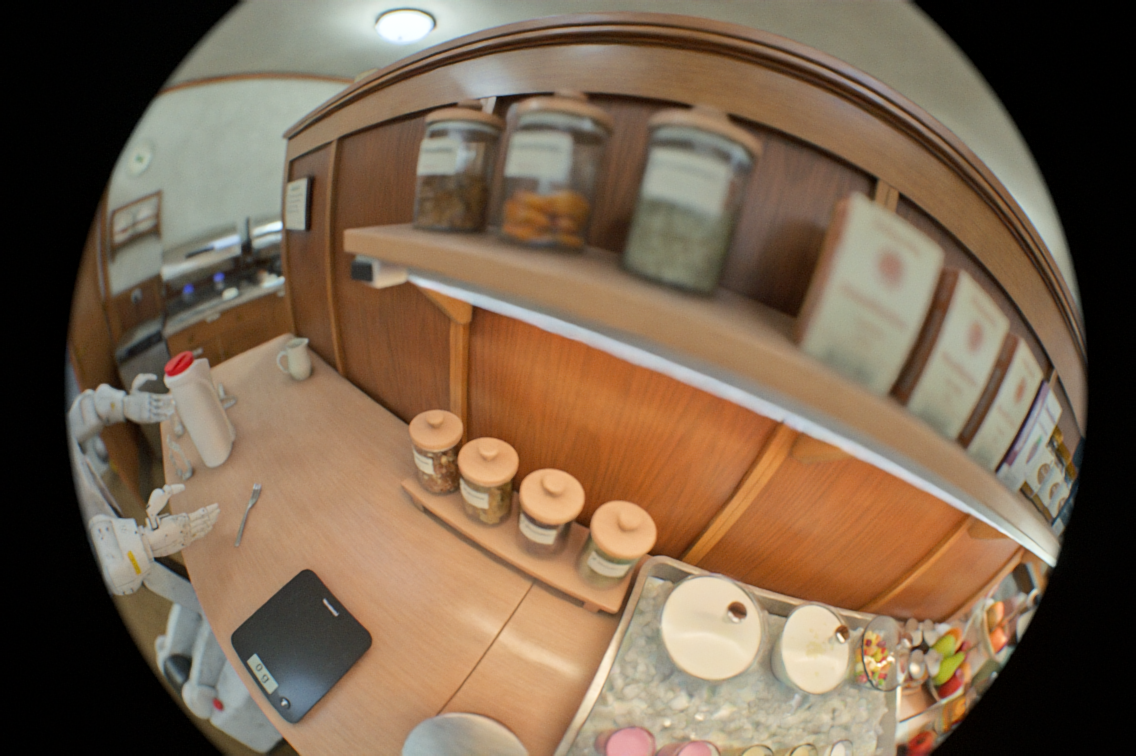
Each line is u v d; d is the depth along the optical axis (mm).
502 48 241
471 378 522
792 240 253
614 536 349
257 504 355
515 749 144
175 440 321
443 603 363
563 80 251
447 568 415
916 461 115
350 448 556
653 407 403
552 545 405
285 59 543
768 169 231
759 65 164
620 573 360
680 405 386
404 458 581
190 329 783
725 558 458
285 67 632
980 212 91
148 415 242
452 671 277
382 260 246
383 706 196
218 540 251
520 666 308
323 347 778
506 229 247
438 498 472
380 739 151
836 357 145
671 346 165
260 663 140
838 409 134
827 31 324
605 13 174
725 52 168
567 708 263
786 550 400
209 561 210
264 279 1282
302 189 525
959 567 217
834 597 389
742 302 248
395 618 316
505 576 430
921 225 163
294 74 772
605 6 677
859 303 126
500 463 415
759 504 391
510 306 203
